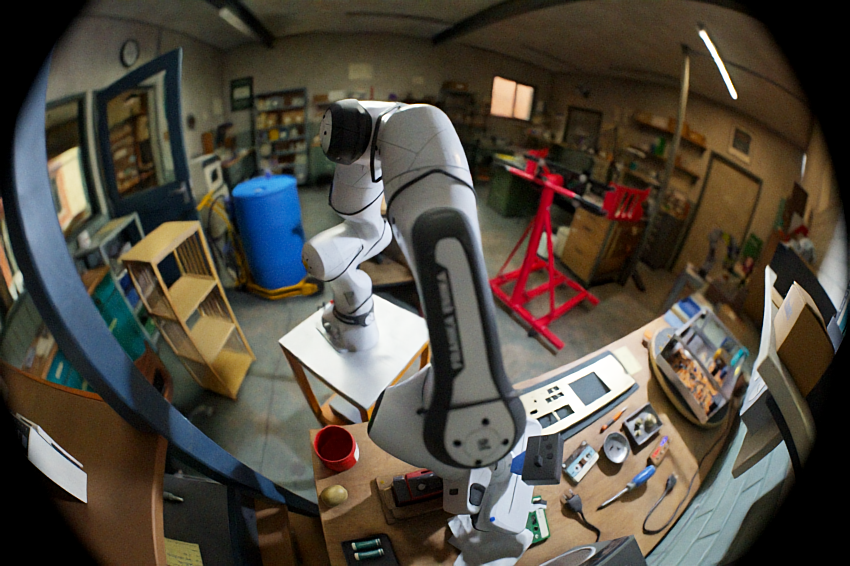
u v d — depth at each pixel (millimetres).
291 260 1915
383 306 972
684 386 464
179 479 258
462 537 309
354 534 313
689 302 929
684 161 2250
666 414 477
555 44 2644
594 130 4022
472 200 281
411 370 1608
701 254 2412
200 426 1050
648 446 414
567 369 647
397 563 271
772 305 136
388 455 457
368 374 729
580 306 2211
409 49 3672
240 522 207
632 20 1057
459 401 204
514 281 2471
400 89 4118
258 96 3398
